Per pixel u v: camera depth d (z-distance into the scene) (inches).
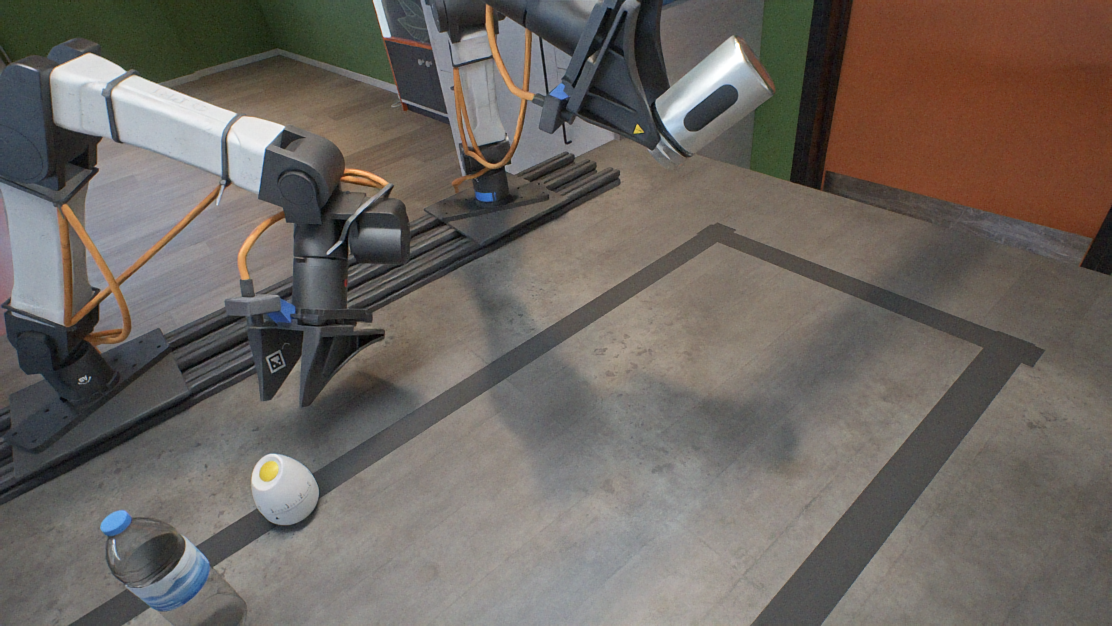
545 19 19.80
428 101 152.86
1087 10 61.12
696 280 34.88
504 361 31.32
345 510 25.09
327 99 185.37
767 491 23.33
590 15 18.85
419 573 22.41
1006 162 73.15
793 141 88.83
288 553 23.80
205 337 35.71
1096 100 64.01
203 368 32.10
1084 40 62.40
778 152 91.68
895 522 21.67
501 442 26.98
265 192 22.99
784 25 81.29
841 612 19.48
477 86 33.76
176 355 33.35
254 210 125.72
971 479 22.66
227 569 23.56
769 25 82.88
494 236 39.19
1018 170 72.61
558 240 40.44
